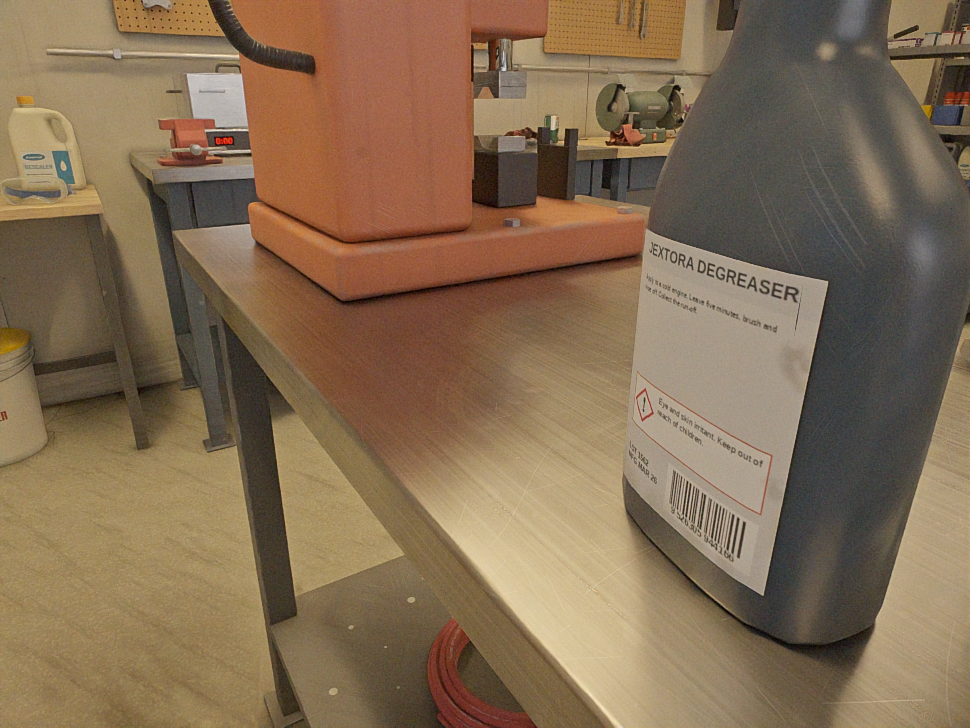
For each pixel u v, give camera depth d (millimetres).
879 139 172
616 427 362
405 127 570
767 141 188
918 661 211
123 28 2154
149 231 2406
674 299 229
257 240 817
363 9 520
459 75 582
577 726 205
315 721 939
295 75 594
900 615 230
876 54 186
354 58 529
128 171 2310
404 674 1016
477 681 1004
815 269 177
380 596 1177
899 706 195
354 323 531
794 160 180
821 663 210
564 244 696
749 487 208
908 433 188
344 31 518
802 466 194
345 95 534
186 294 1928
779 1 186
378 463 328
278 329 517
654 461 254
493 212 755
